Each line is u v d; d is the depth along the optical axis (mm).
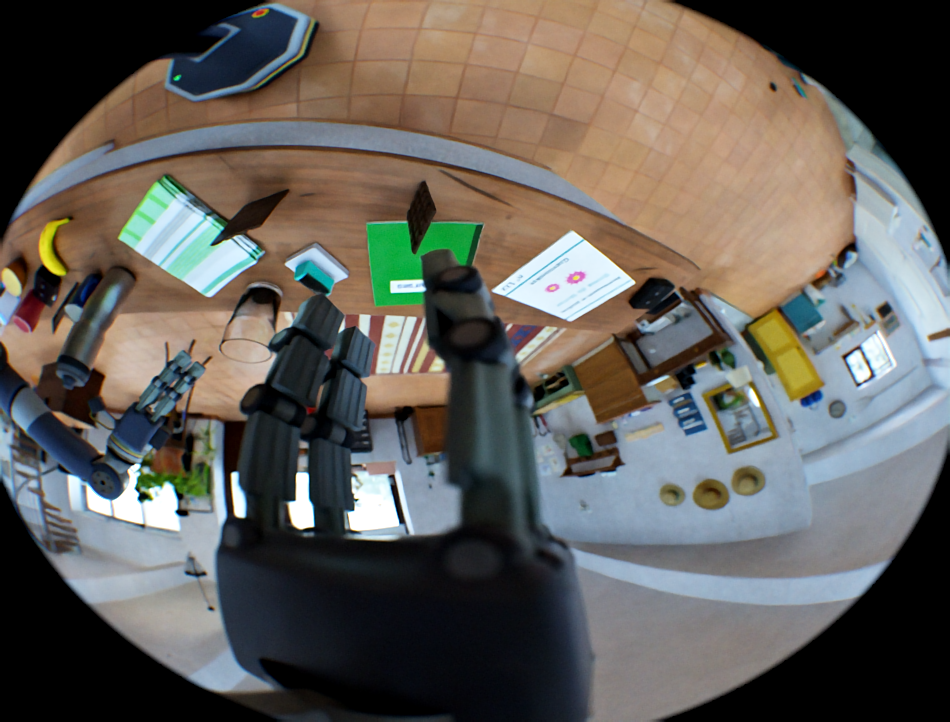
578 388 3591
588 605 1414
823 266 2063
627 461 3084
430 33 306
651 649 524
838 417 2129
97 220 131
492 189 338
